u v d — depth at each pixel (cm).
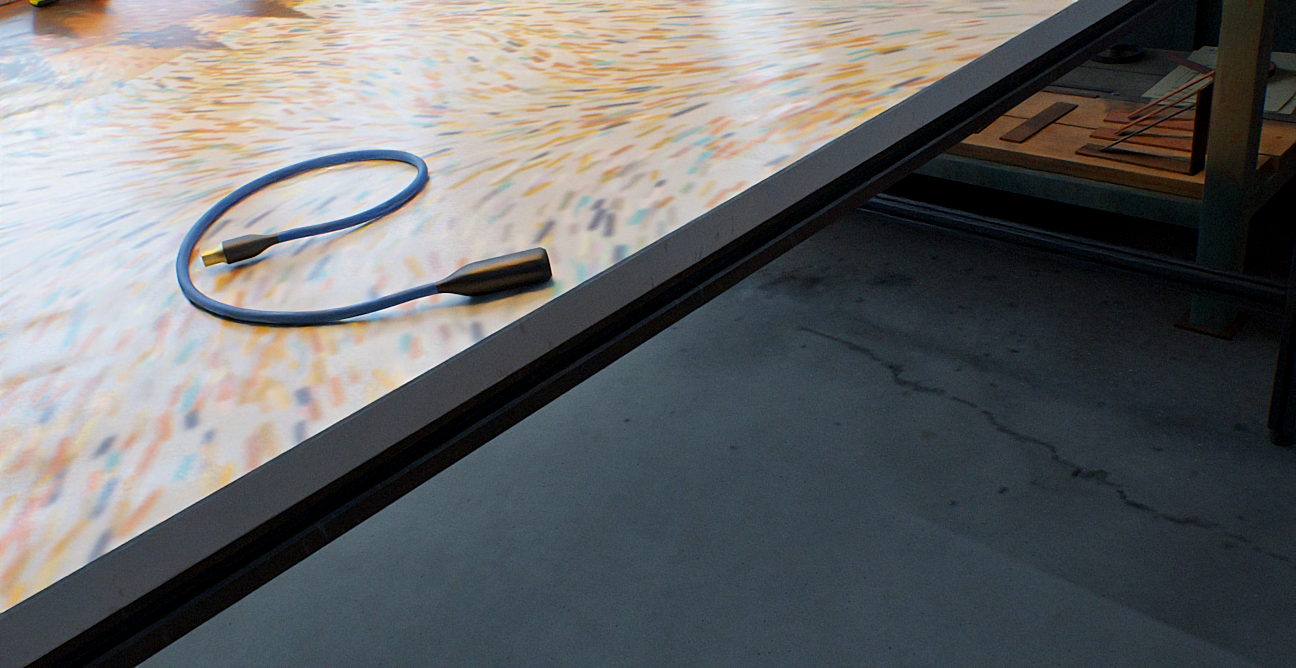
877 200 170.7
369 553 148.7
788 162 52.8
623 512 148.5
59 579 33.2
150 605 37.3
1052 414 153.6
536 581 139.3
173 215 58.4
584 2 86.0
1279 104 178.1
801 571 134.1
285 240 51.9
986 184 182.4
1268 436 142.6
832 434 156.8
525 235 49.8
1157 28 218.9
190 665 135.1
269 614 141.1
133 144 70.5
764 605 130.2
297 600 142.6
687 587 134.6
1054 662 117.1
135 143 70.6
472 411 45.0
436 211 53.7
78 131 74.9
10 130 77.6
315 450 38.2
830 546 137.2
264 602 143.2
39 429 41.0
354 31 88.6
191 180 62.9
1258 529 129.4
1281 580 122.3
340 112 70.1
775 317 187.1
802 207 56.9
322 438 38.3
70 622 33.7
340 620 138.2
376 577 144.3
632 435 163.5
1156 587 124.0
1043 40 66.5
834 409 161.9
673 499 149.4
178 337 46.0
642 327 49.8
